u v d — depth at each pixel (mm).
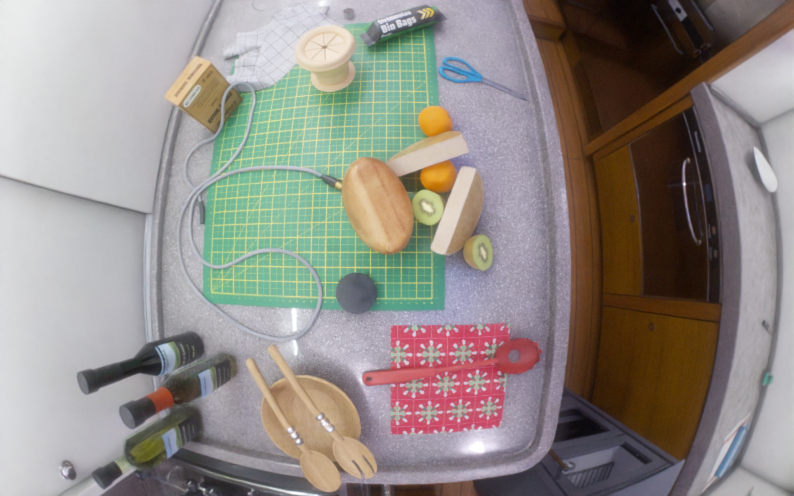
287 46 515
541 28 1394
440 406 482
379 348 490
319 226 501
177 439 385
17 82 97
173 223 508
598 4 942
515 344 481
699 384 590
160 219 495
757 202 493
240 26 536
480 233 499
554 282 473
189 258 503
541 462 693
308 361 490
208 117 461
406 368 481
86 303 317
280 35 501
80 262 308
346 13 511
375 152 507
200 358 492
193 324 496
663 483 432
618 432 762
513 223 500
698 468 430
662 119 792
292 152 509
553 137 478
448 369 470
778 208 457
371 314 494
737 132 510
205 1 487
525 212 500
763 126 459
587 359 1374
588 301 1393
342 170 506
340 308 492
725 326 514
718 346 531
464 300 493
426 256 496
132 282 444
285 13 531
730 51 314
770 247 482
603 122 1217
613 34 931
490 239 498
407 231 429
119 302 403
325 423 415
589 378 1367
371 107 512
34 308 198
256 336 494
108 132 329
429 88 514
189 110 407
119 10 243
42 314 214
